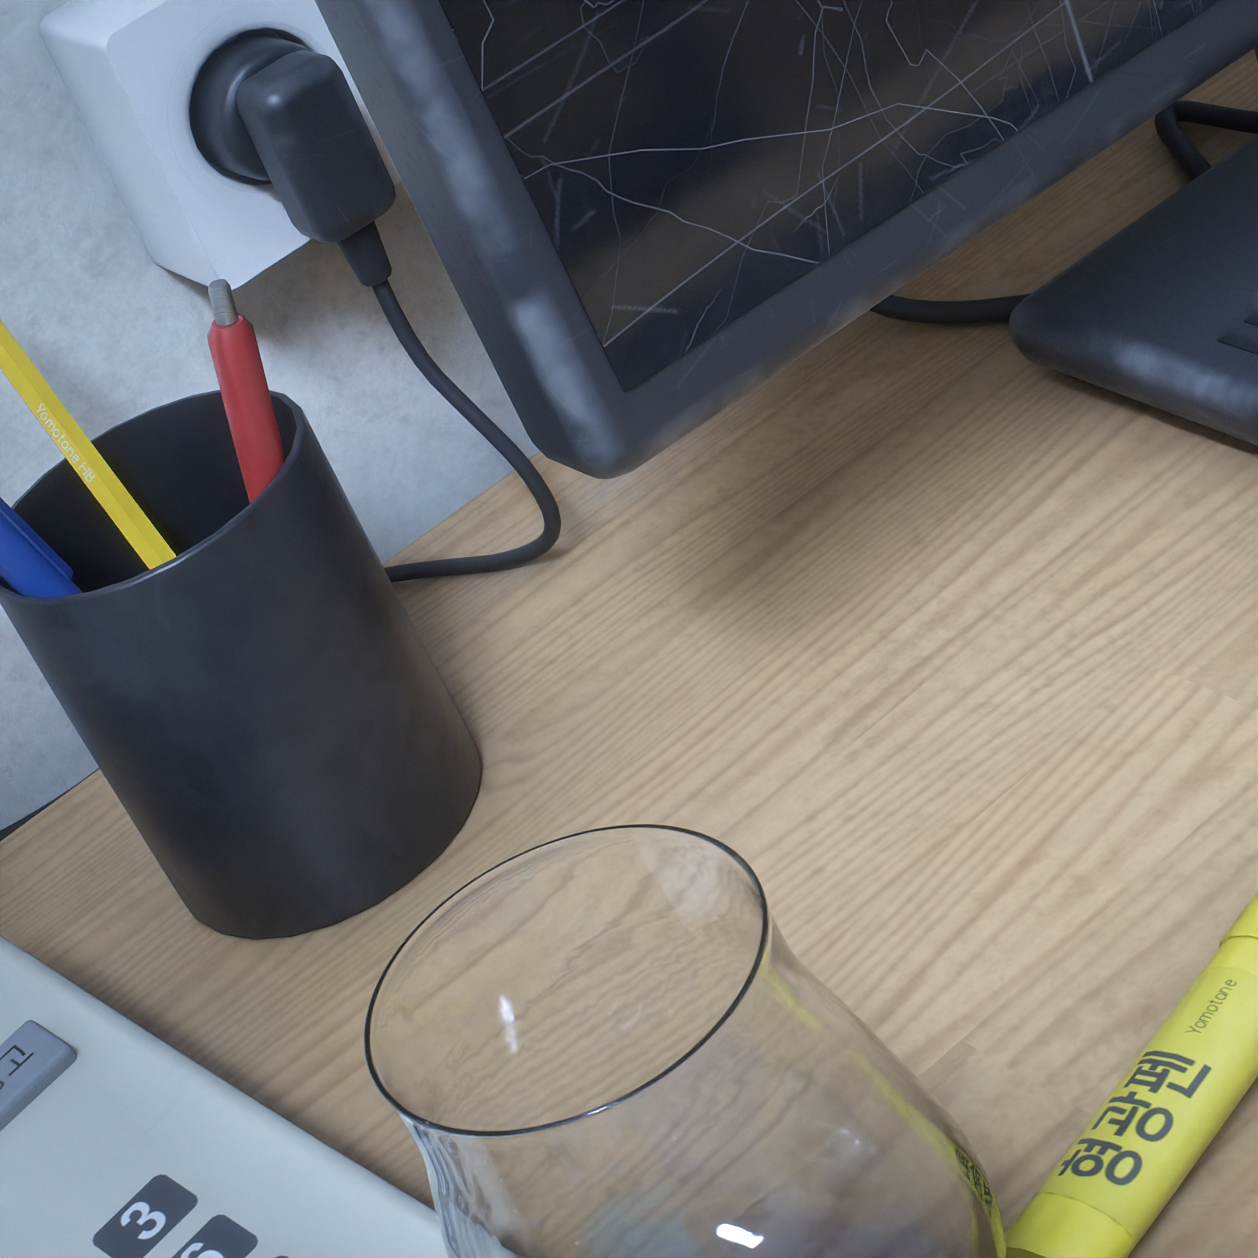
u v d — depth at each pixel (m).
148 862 0.627
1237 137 0.766
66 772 0.684
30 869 0.641
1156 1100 0.445
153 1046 0.494
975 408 0.685
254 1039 0.557
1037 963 0.505
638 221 0.495
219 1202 0.458
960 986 0.506
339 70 0.613
